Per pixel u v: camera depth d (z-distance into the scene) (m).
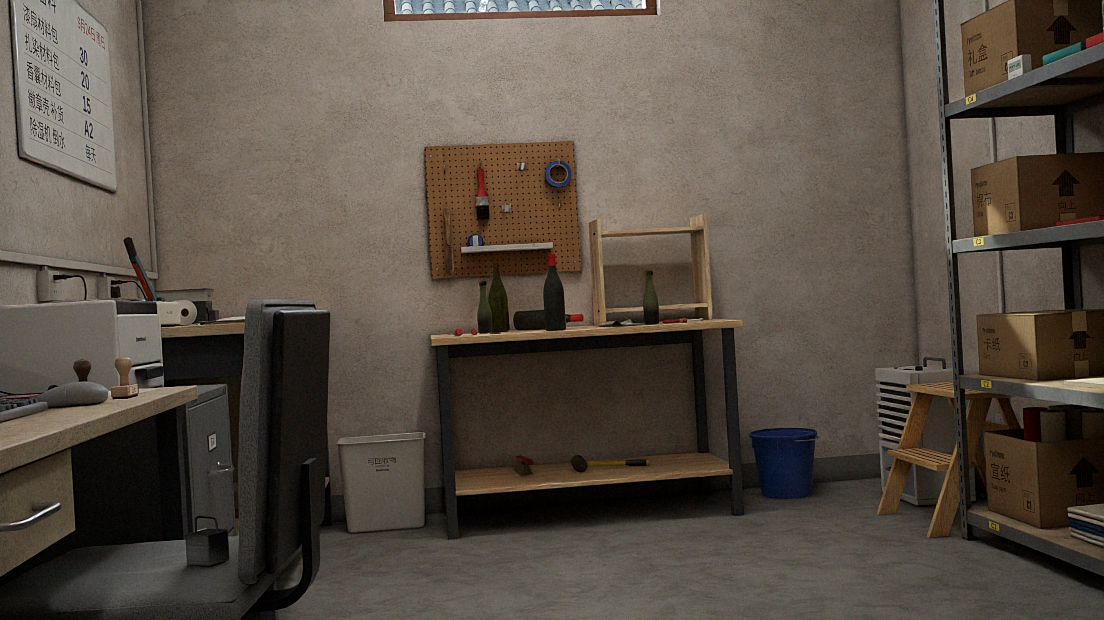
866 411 4.698
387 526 4.168
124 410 1.606
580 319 4.228
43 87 3.124
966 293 4.280
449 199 4.455
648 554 3.538
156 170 4.336
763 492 4.422
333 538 4.079
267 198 4.389
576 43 4.544
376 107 4.443
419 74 4.464
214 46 4.364
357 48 4.433
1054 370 3.164
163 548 1.899
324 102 4.417
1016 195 3.178
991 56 3.286
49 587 1.619
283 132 4.397
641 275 4.577
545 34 4.528
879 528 3.724
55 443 1.305
